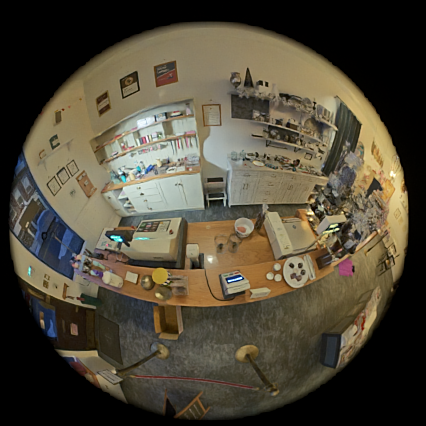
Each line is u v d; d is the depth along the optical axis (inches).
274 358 22.71
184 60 17.76
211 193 90.34
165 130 56.20
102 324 32.79
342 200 16.74
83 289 36.49
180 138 62.17
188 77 29.69
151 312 46.51
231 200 85.85
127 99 32.58
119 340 29.00
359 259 40.26
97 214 64.05
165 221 33.28
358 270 34.92
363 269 31.67
